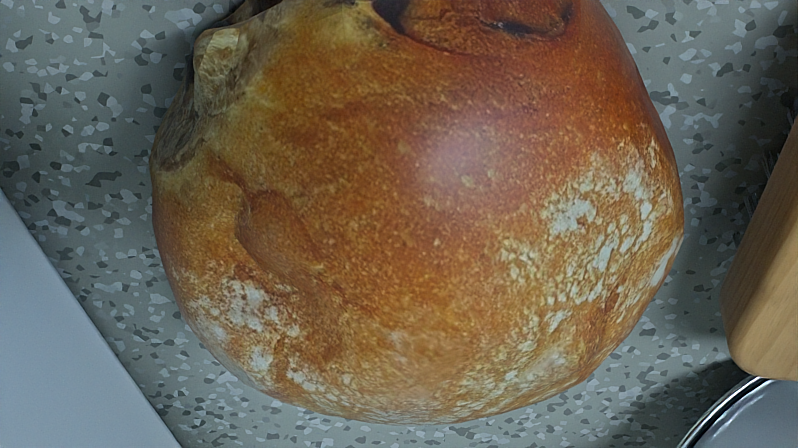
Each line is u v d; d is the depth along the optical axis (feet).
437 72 0.622
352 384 0.714
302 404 0.762
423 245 0.644
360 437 1.110
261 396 1.056
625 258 0.712
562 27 0.650
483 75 0.625
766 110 0.811
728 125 0.823
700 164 0.853
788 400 0.952
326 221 0.644
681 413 1.097
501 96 0.628
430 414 0.751
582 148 0.654
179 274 0.729
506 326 0.683
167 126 0.743
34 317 0.801
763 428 0.943
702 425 0.991
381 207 0.633
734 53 0.771
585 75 0.650
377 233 0.639
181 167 0.693
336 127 0.625
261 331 0.721
